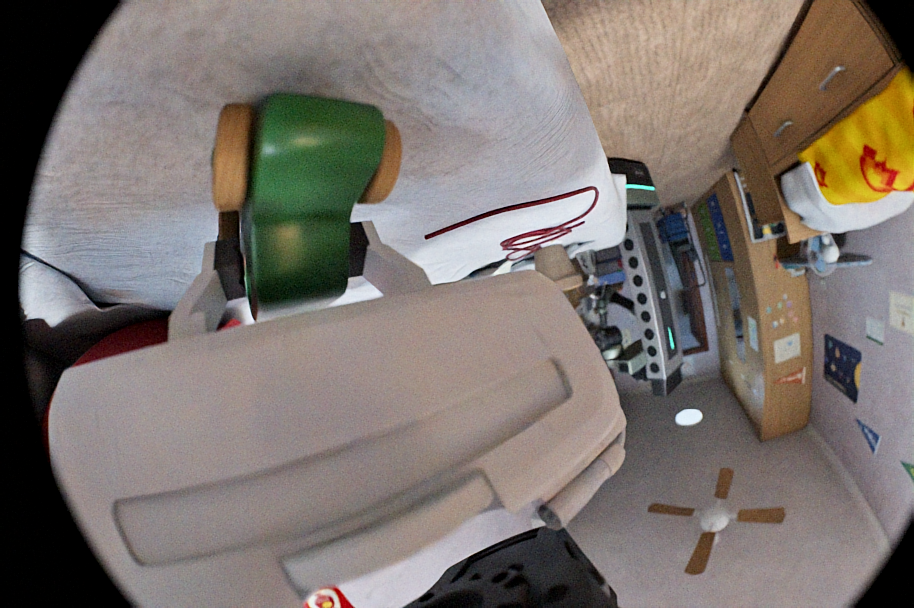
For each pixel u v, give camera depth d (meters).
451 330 0.089
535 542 0.087
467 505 0.051
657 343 1.351
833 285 1.224
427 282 0.107
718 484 1.486
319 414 0.058
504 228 0.358
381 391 0.068
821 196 0.522
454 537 1.146
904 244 0.409
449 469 0.065
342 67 0.064
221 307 0.078
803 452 1.393
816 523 0.723
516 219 0.328
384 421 0.064
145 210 0.064
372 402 0.066
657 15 0.403
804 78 0.363
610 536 1.723
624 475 2.442
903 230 0.399
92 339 0.117
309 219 0.083
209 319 0.070
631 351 1.471
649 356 1.405
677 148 1.288
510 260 0.633
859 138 0.252
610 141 1.124
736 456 1.920
